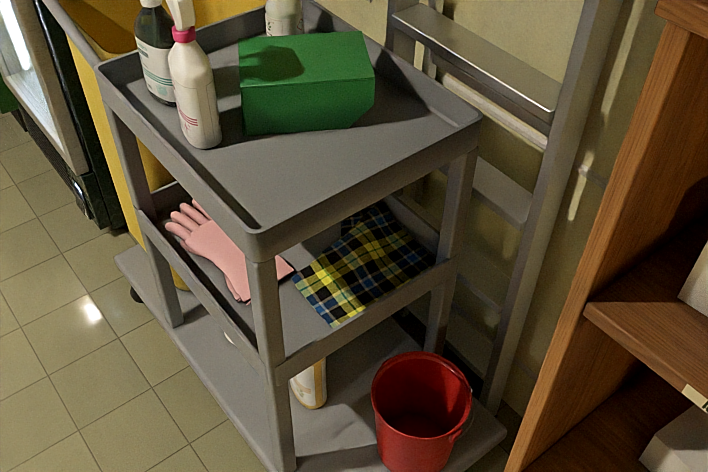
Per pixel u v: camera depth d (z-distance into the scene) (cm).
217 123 115.5
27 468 168.1
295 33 134.6
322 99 116.9
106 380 185.2
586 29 96.8
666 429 99.6
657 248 79.4
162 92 123.4
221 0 165.6
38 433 174.5
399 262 144.2
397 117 124.3
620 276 76.7
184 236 144.2
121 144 134.9
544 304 150.4
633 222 68.7
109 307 202.1
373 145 118.8
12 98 247.7
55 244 219.1
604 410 110.2
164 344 193.3
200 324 178.1
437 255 141.1
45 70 174.8
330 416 160.3
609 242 67.7
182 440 173.4
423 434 156.8
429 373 149.6
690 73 55.9
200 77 108.0
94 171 201.3
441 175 159.7
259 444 155.4
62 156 202.8
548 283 146.2
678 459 96.8
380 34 154.5
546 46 118.7
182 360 189.7
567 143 112.0
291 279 140.6
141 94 128.6
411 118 124.1
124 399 181.3
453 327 168.2
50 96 179.7
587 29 96.7
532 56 122.2
